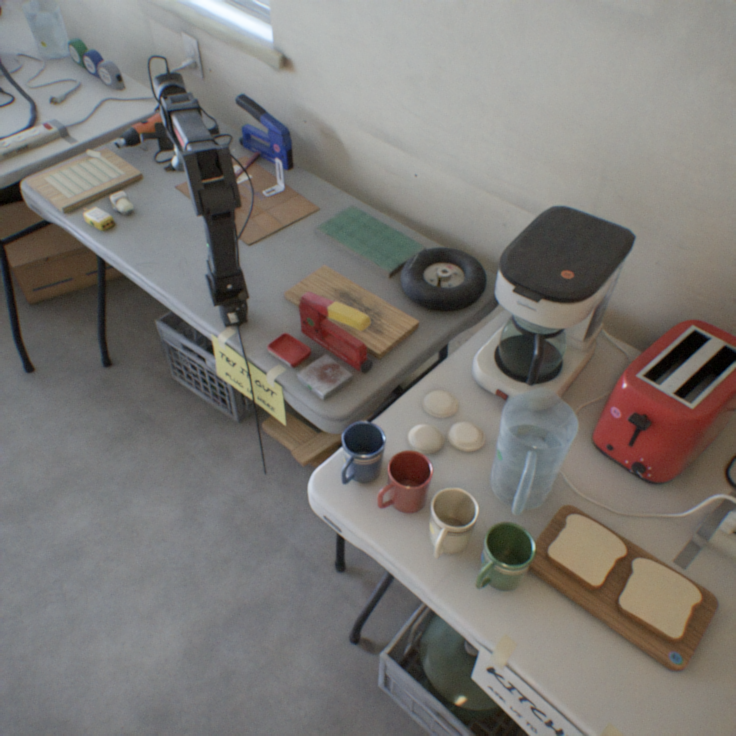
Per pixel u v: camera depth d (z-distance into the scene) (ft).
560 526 4.254
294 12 6.085
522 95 4.998
